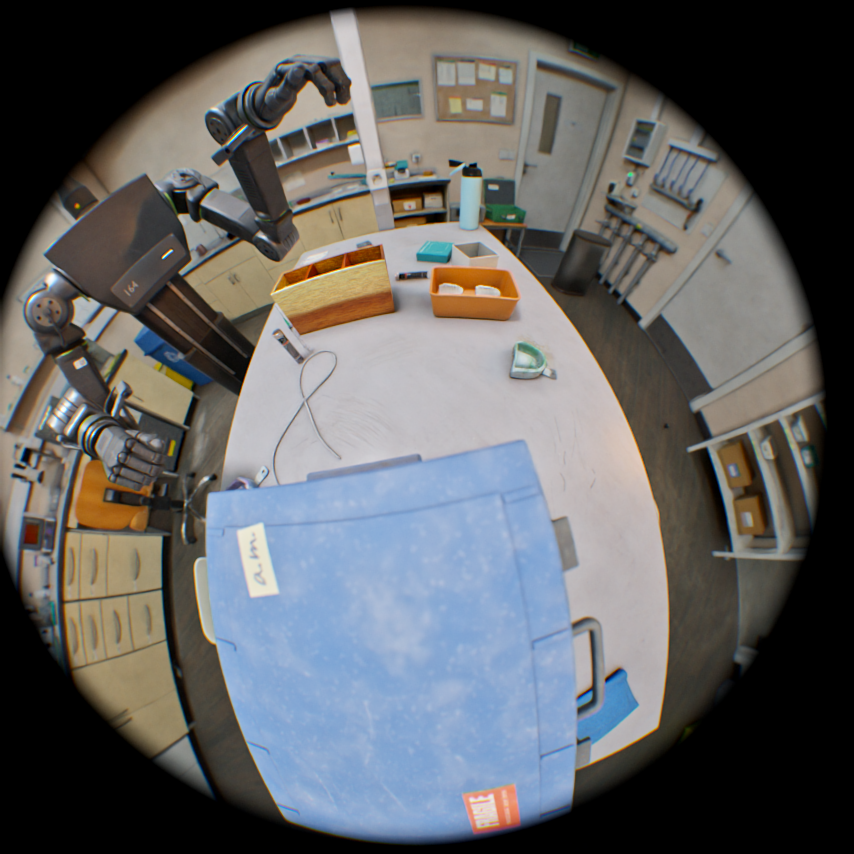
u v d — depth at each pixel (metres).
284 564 0.106
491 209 1.407
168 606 0.828
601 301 1.498
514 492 0.108
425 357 0.358
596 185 1.034
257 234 0.310
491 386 0.319
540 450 0.268
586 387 0.295
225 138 0.089
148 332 0.951
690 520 0.668
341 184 1.280
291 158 0.858
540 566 0.090
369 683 0.072
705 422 0.809
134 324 1.121
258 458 0.322
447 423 0.303
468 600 0.088
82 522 0.308
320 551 0.108
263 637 0.086
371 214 1.289
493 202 1.438
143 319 0.314
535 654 0.069
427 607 0.090
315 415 0.340
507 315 0.356
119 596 0.494
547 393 0.301
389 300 0.388
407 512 0.112
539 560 0.092
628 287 1.268
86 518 0.332
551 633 0.073
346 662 0.079
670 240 0.675
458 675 0.070
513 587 0.087
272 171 0.180
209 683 0.589
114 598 0.451
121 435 0.131
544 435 0.275
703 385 0.799
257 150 0.130
